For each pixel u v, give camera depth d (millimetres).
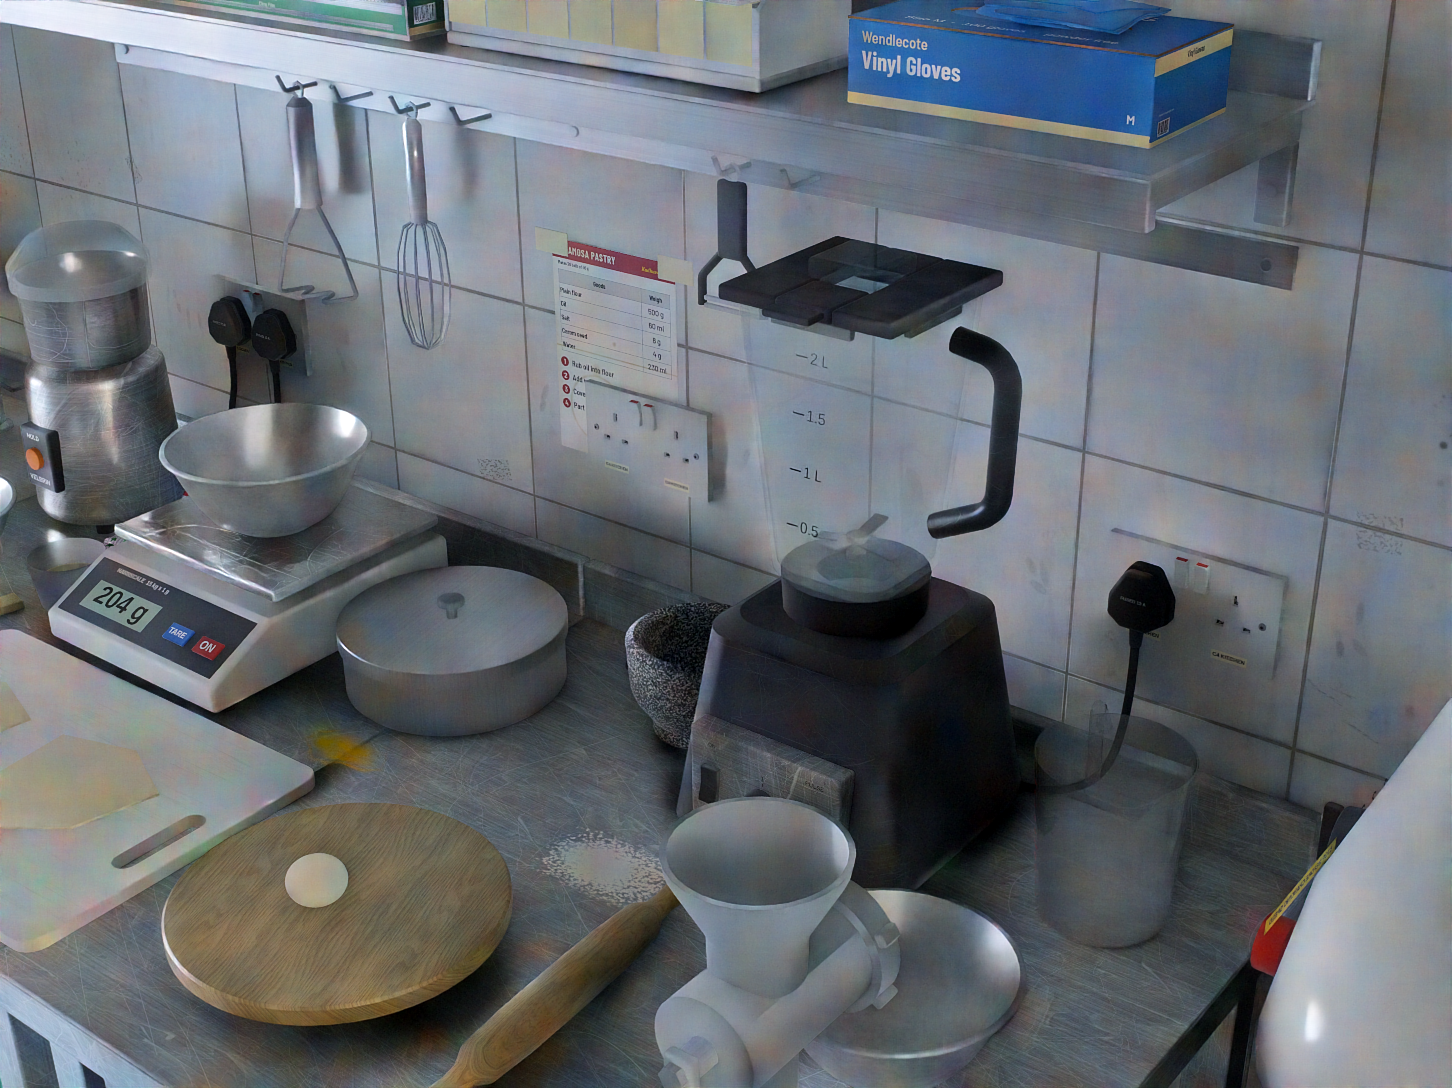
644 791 1637
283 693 1788
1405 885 1019
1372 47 1269
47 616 1929
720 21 1311
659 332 1756
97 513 2086
